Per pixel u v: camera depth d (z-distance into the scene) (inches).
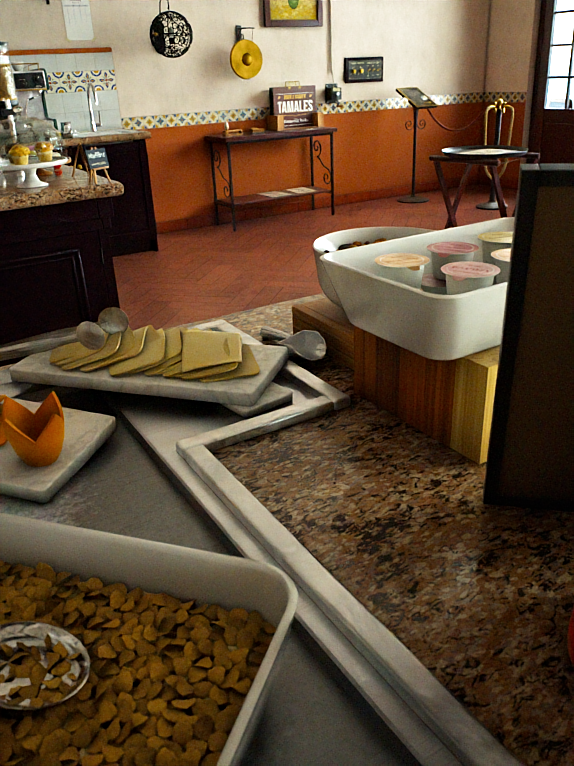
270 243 216.00
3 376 32.91
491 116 291.37
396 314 23.65
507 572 19.30
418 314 22.47
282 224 242.57
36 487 24.10
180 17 206.99
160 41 202.18
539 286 17.78
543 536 20.69
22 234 96.23
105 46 207.57
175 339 31.75
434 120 268.51
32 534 18.51
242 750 12.85
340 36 247.36
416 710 15.01
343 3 243.45
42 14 195.75
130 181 200.32
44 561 18.60
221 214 246.86
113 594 17.31
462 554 20.11
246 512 21.66
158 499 24.31
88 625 16.47
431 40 268.39
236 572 16.64
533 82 272.87
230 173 226.80
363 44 253.37
